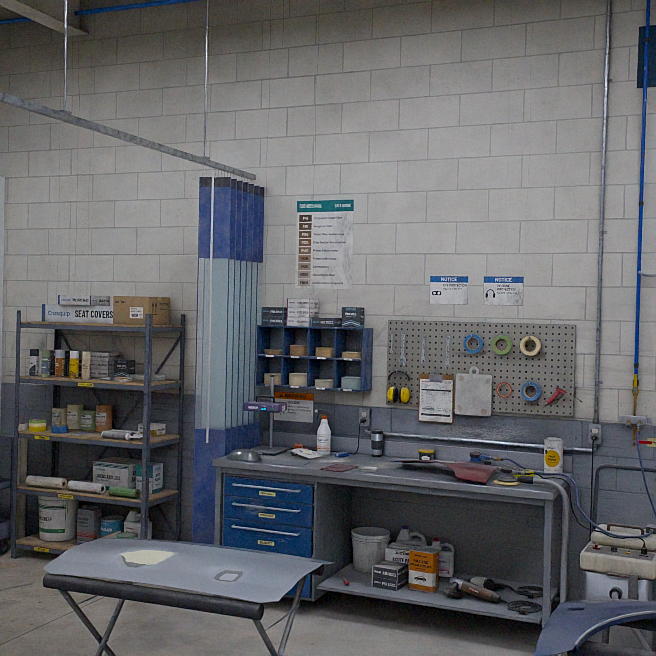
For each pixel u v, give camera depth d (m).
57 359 6.566
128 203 6.804
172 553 3.824
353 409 6.107
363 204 6.073
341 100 6.132
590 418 5.509
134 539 4.142
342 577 5.645
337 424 6.153
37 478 6.619
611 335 5.459
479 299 5.770
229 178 5.853
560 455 5.452
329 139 6.167
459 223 5.818
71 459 7.017
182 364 6.590
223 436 5.877
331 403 6.169
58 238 7.056
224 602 3.395
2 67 7.259
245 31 6.413
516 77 5.675
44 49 7.097
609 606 3.255
